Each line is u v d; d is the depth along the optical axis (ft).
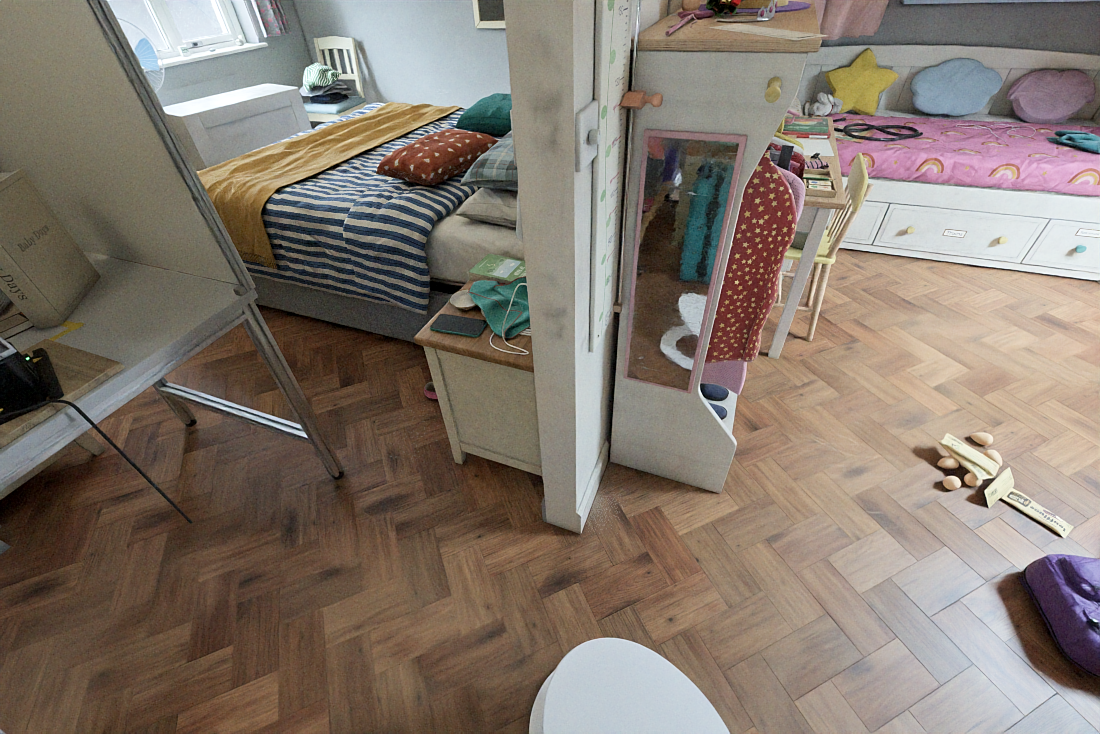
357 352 7.200
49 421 2.827
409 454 5.674
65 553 4.896
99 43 2.872
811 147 6.510
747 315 3.992
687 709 3.415
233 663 4.051
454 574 4.549
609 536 4.772
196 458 5.773
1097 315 7.083
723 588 4.340
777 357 6.647
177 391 5.643
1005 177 7.336
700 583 4.383
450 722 3.672
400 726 3.667
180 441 5.994
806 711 3.625
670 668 3.522
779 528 4.756
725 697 3.715
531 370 3.967
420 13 12.248
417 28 12.512
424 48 12.769
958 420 5.694
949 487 4.942
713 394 5.649
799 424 5.757
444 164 6.155
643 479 5.263
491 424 4.837
